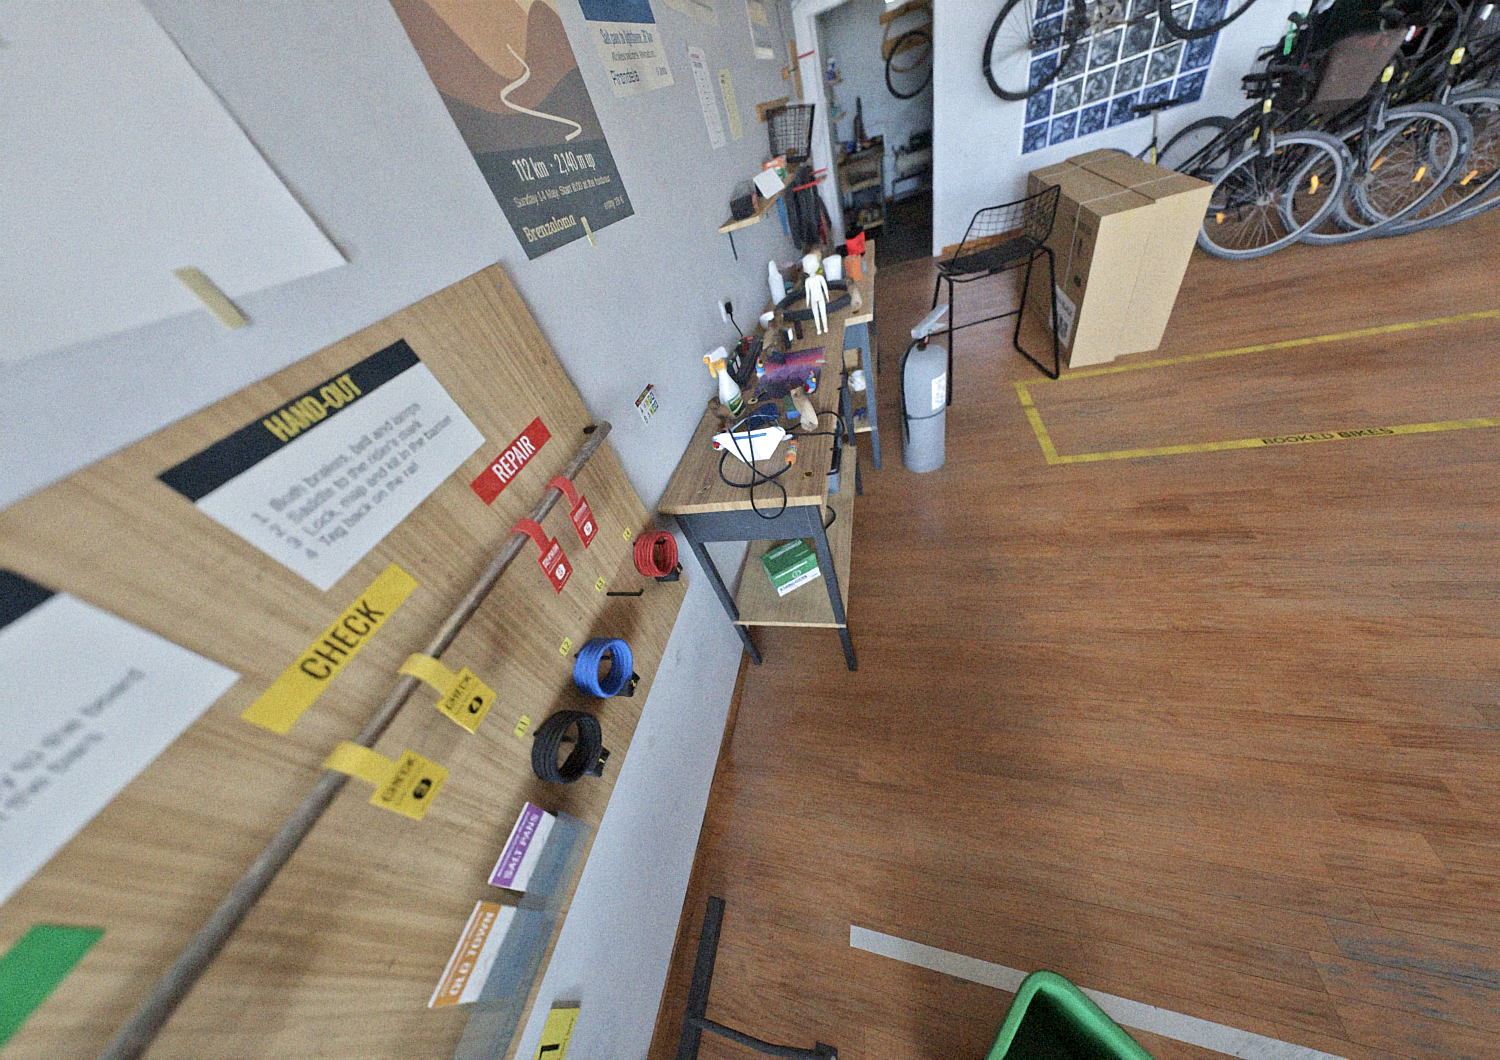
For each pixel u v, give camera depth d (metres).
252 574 0.441
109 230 0.381
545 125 0.882
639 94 1.237
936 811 1.248
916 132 6.337
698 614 1.397
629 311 1.128
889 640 1.662
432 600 0.606
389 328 0.574
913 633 1.654
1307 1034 0.837
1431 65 2.338
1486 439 1.549
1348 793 1.043
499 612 0.704
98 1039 0.345
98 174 0.377
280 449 0.466
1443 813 0.980
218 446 0.424
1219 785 1.117
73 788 0.341
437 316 0.636
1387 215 2.719
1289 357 2.105
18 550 0.326
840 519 1.750
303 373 0.488
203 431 0.416
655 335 1.244
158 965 0.374
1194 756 1.171
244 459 0.440
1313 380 1.962
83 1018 0.340
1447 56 2.282
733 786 1.453
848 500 1.817
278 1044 0.440
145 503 0.382
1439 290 2.133
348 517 0.520
